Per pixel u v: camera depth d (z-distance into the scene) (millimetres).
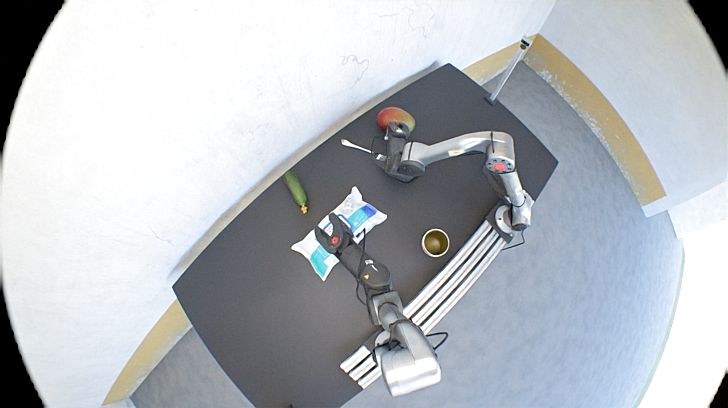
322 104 821
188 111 430
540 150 972
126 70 214
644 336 1373
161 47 250
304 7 427
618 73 1228
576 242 1633
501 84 901
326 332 745
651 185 1523
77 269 303
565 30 1429
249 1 318
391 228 844
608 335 1410
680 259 1661
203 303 737
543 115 1968
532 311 1481
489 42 1280
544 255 1593
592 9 962
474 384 1340
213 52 364
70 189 213
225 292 756
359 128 942
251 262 790
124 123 289
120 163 337
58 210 189
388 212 858
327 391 688
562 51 1661
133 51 199
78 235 281
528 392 1308
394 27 697
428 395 1319
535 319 1465
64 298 251
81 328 352
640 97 1141
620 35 902
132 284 594
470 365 1378
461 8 789
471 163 925
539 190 915
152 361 1091
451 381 1347
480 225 861
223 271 775
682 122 743
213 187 707
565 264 1580
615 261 1604
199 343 1313
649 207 1669
